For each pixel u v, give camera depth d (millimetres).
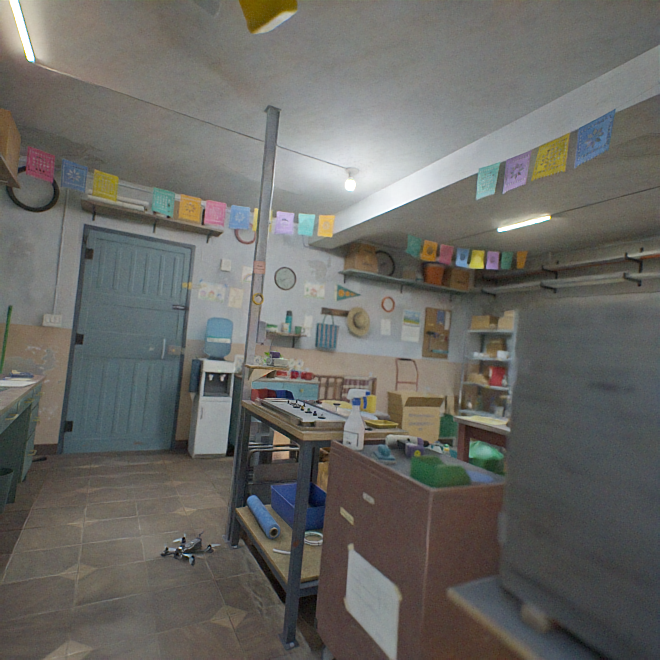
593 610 756
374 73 2189
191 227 4199
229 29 1984
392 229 4834
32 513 2642
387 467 1288
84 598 1864
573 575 790
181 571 2121
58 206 3848
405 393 5359
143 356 4176
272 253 4790
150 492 3117
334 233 4418
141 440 4173
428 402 5103
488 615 860
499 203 3786
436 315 5901
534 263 5405
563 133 2220
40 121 3074
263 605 1906
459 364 6135
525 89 2221
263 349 4744
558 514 823
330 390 5146
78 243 3917
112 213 3974
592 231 4341
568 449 816
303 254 4969
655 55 1887
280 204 4323
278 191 3963
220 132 2950
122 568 2110
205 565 2193
